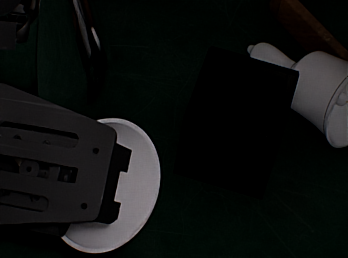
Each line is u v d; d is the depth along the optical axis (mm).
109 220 458
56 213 446
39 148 454
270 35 956
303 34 939
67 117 452
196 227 822
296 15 936
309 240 827
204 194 842
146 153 584
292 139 886
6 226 803
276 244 821
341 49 911
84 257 794
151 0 965
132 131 574
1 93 463
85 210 443
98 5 954
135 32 939
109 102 887
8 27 448
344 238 831
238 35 951
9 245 793
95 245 571
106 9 952
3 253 789
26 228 497
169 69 917
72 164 448
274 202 845
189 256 805
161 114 886
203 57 930
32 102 458
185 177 850
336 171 871
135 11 955
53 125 454
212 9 967
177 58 926
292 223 834
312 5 985
